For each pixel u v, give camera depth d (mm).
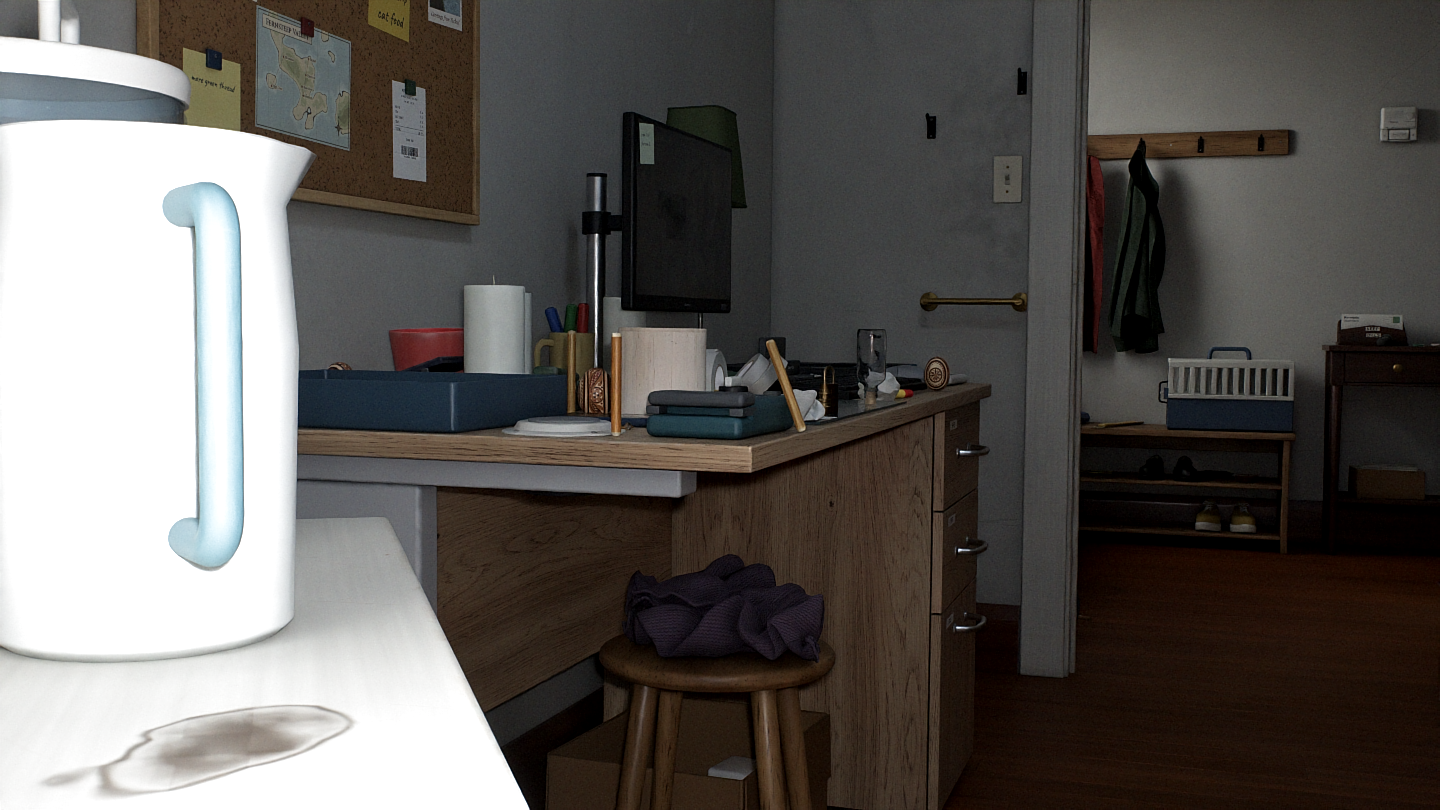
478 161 2232
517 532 2024
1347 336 5747
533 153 2457
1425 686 3577
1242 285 6017
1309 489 5972
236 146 482
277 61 1750
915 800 2504
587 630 2266
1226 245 6029
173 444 468
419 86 2069
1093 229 6096
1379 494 5639
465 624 1887
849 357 3771
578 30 2619
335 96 1868
